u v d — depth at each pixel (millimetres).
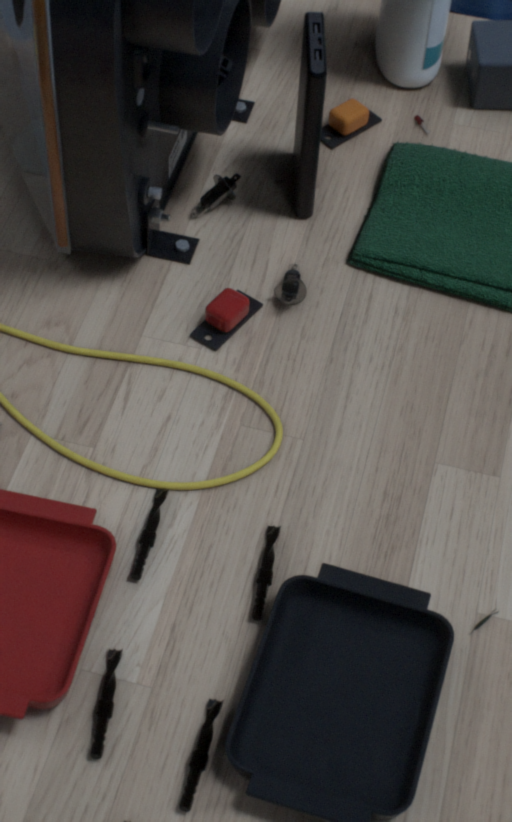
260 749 806
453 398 984
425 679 837
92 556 884
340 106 1151
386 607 855
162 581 880
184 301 1034
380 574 889
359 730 816
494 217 1084
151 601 871
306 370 996
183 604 870
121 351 1001
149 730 815
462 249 1063
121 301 1032
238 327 1016
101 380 983
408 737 814
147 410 967
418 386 990
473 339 1021
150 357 991
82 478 928
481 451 955
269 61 1220
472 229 1078
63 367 989
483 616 873
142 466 936
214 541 901
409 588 858
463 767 808
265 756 804
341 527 911
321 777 797
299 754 805
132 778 796
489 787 801
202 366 994
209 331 1012
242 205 1102
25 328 1011
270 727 815
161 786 794
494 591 884
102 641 851
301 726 816
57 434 951
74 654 835
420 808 791
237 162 1134
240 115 1169
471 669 849
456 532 912
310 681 835
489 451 955
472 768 808
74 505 888
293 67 1216
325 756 805
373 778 797
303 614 864
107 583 878
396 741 812
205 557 893
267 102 1184
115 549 869
